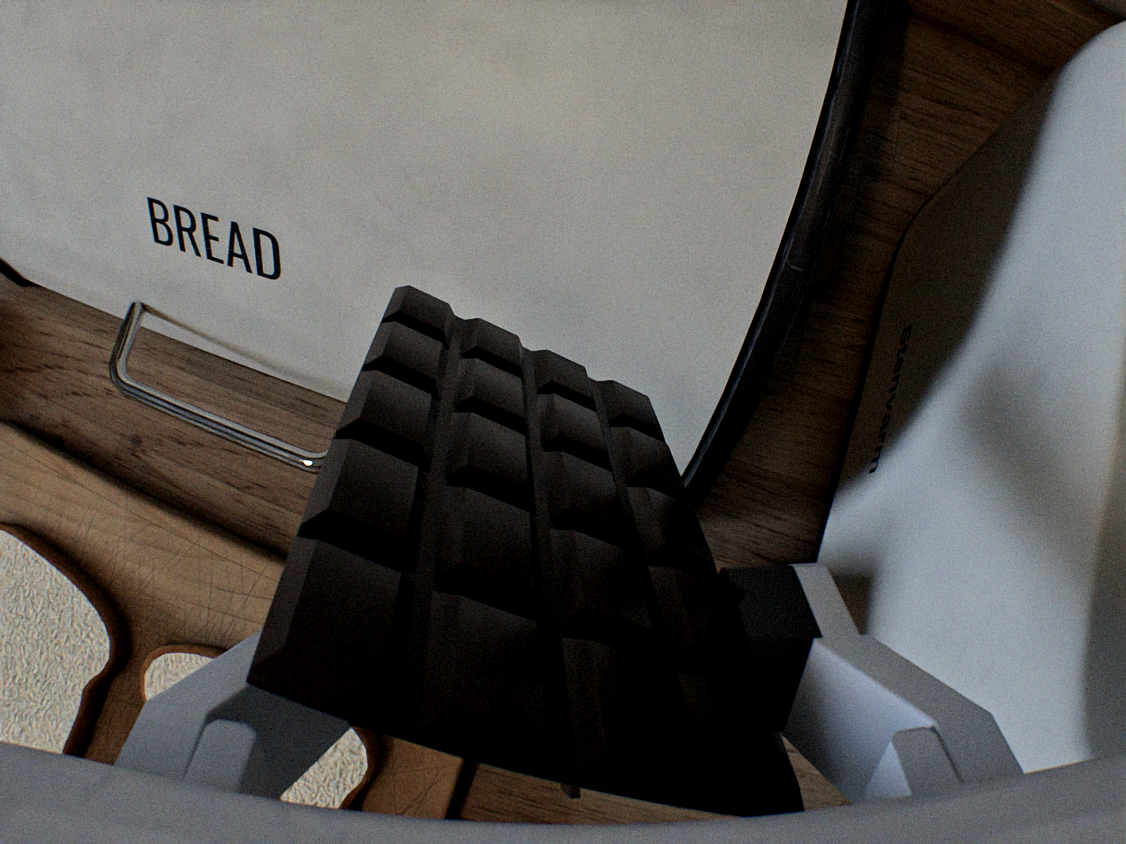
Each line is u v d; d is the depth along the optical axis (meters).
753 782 0.081
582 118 0.198
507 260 0.220
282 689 0.067
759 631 0.086
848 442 0.313
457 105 0.203
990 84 0.381
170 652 0.272
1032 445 0.165
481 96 0.201
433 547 0.098
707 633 0.105
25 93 0.228
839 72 0.183
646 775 0.077
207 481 0.325
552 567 0.108
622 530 0.123
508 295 0.227
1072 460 0.148
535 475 0.130
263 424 0.332
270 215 0.232
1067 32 0.343
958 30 0.384
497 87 0.200
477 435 0.126
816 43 0.186
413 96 0.204
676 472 0.155
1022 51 0.375
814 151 0.192
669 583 0.116
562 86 0.197
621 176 0.202
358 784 0.260
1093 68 0.181
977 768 0.062
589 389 0.172
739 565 0.316
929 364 0.249
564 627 0.097
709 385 0.227
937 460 0.217
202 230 0.242
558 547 0.112
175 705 0.066
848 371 0.338
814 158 0.190
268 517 0.321
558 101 0.198
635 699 0.086
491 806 0.289
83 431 0.331
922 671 0.077
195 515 0.321
